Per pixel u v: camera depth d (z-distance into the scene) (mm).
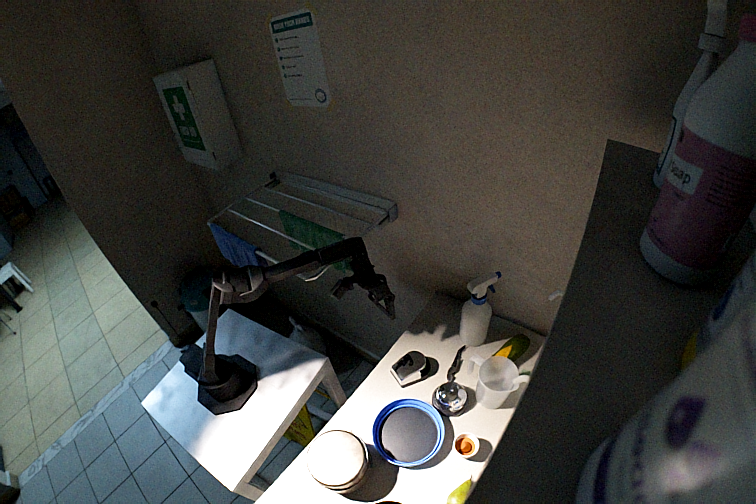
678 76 381
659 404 102
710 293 228
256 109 1168
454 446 691
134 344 2226
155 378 1974
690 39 335
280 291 2229
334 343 2069
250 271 776
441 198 896
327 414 1503
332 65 835
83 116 1271
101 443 1597
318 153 1105
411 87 739
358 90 839
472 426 763
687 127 194
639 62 413
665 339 208
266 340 1070
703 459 62
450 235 958
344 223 1260
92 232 1502
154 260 1873
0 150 4414
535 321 935
